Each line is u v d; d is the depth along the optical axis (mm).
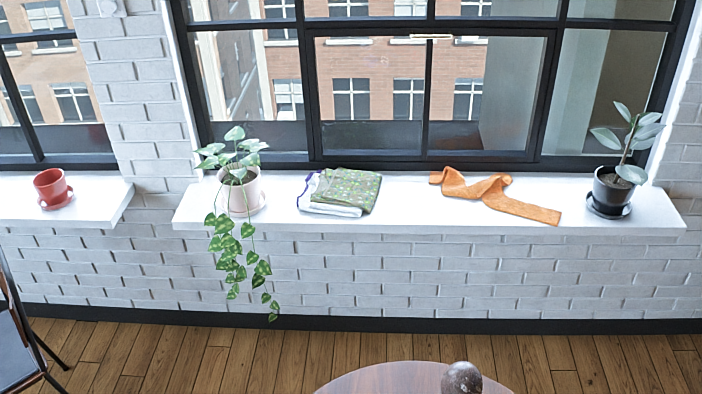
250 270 2212
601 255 2033
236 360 2293
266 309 2353
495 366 2213
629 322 2239
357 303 2292
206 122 1901
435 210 1767
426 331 2352
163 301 2382
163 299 2367
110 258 2232
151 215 2067
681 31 1556
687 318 2218
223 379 2218
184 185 1961
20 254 2267
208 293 2319
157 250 2180
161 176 1956
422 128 1854
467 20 1610
